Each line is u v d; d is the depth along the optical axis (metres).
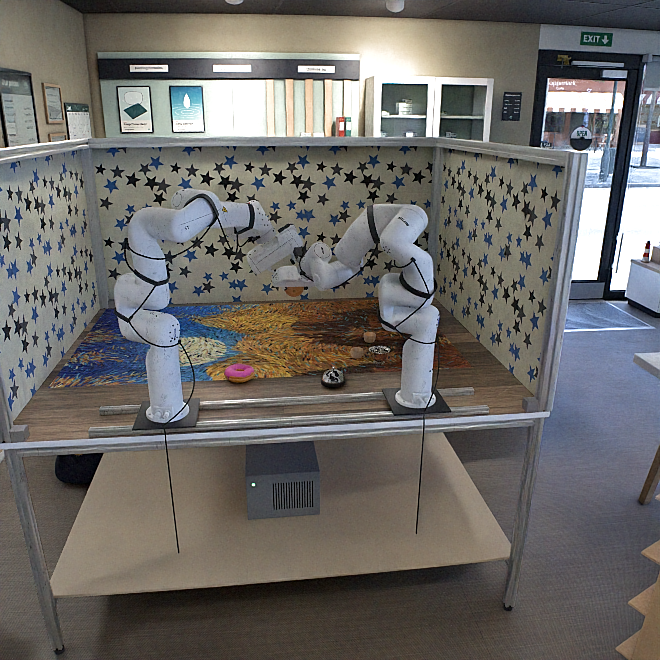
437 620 2.078
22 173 1.875
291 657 1.928
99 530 2.183
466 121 5.044
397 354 2.261
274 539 2.152
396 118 4.970
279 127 4.880
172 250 2.772
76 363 2.157
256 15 4.587
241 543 2.129
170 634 2.009
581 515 2.639
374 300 2.929
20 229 1.848
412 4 4.165
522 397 1.917
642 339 4.796
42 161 2.062
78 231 2.475
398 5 3.917
